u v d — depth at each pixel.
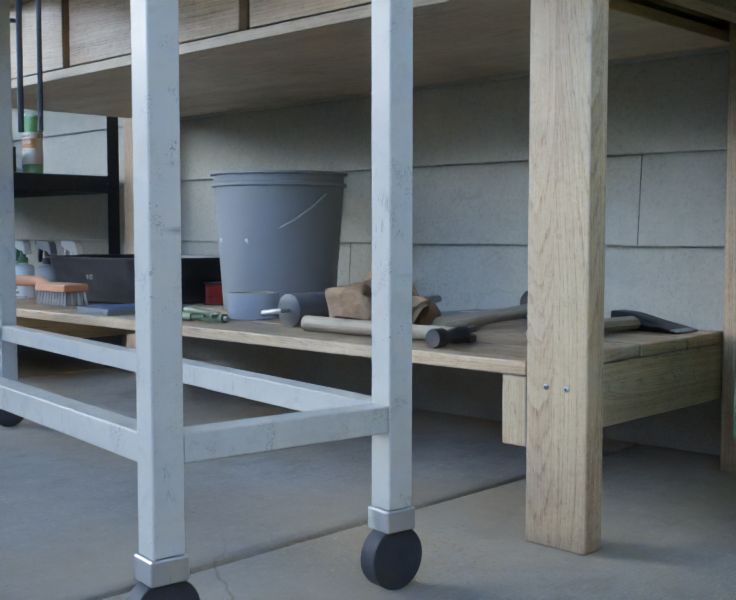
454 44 1.696
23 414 1.218
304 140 2.516
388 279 1.117
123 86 2.184
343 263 2.446
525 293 1.910
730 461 1.702
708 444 1.853
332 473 1.706
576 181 1.253
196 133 2.818
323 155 2.468
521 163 2.084
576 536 1.276
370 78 2.072
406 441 1.141
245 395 1.361
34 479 1.666
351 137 2.404
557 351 1.283
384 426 1.123
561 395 1.282
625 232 1.917
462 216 2.185
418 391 2.329
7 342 2.098
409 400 1.140
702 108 1.806
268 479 1.665
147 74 0.933
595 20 1.233
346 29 1.570
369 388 2.436
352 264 2.425
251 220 2.102
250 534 1.362
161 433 0.958
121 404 2.389
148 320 0.949
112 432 1.024
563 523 1.288
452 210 2.205
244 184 2.091
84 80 2.098
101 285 2.393
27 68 2.162
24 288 3.305
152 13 0.932
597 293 1.263
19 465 1.765
